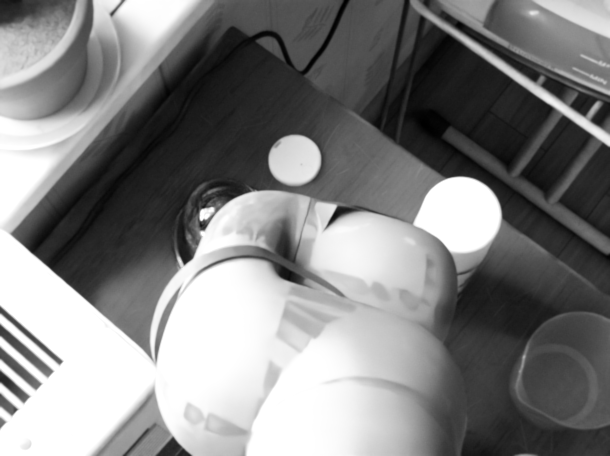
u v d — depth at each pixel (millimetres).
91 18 700
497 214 730
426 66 1883
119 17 802
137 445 675
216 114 955
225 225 539
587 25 915
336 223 563
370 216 569
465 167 1844
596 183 1839
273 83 962
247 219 542
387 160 947
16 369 674
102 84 782
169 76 978
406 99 1366
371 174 944
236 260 505
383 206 938
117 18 802
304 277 552
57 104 764
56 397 613
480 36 981
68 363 618
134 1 805
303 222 561
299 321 473
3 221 771
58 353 619
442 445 441
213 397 463
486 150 1851
